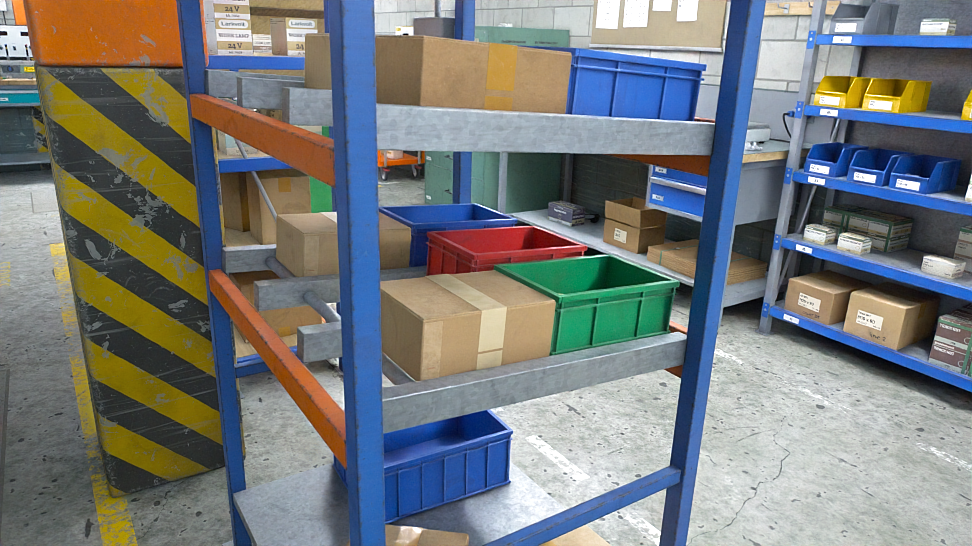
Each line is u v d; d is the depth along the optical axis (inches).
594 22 184.75
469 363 43.33
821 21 117.51
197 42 57.52
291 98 40.88
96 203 71.75
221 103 50.89
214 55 90.79
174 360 80.78
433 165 215.92
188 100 58.96
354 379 34.65
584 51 41.16
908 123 107.69
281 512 68.41
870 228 123.95
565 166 200.40
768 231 150.45
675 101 46.93
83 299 73.63
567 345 47.84
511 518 68.66
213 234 62.64
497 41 182.35
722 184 46.52
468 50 37.11
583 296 46.96
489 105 38.79
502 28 182.07
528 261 57.38
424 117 34.26
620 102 44.23
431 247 60.37
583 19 189.03
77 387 106.74
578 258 56.03
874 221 123.08
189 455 85.08
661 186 139.54
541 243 65.37
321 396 41.76
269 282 55.07
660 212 161.00
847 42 113.66
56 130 68.04
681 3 159.95
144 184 73.74
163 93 72.30
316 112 41.94
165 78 72.00
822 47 134.28
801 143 124.23
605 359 46.87
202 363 82.72
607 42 181.82
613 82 43.43
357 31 29.74
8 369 111.66
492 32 180.77
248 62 92.94
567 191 201.63
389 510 66.86
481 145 36.57
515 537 45.80
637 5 171.22
